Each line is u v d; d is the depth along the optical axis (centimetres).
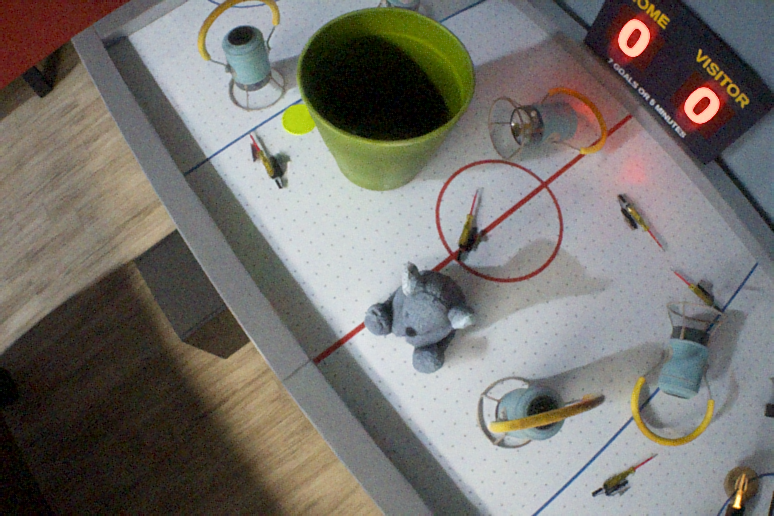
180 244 100.1
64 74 199.8
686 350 85.4
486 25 118.4
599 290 97.7
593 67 113.3
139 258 98.6
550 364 92.4
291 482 153.2
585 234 101.4
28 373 157.1
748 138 97.5
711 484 85.5
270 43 113.0
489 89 111.7
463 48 80.0
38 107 193.5
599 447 87.6
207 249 91.3
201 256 90.8
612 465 86.6
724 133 93.3
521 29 118.8
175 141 103.3
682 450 87.8
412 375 90.6
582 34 114.2
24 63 172.9
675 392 84.9
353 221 99.5
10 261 170.1
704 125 96.9
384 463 81.1
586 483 85.4
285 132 105.2
